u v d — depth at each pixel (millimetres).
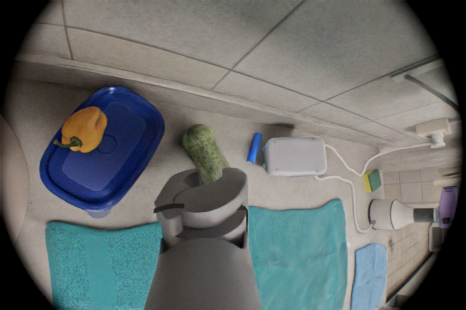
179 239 129
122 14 180
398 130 544
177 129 352
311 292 430
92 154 215
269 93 347
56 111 266
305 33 208
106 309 246
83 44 216
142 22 192
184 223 140
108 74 256
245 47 234
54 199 248
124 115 239
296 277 416
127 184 221
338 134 538
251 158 400
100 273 254
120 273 264
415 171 1774
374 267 579
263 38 218
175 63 263
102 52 233
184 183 181
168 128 345
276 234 410
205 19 192
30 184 236
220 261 105
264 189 422
